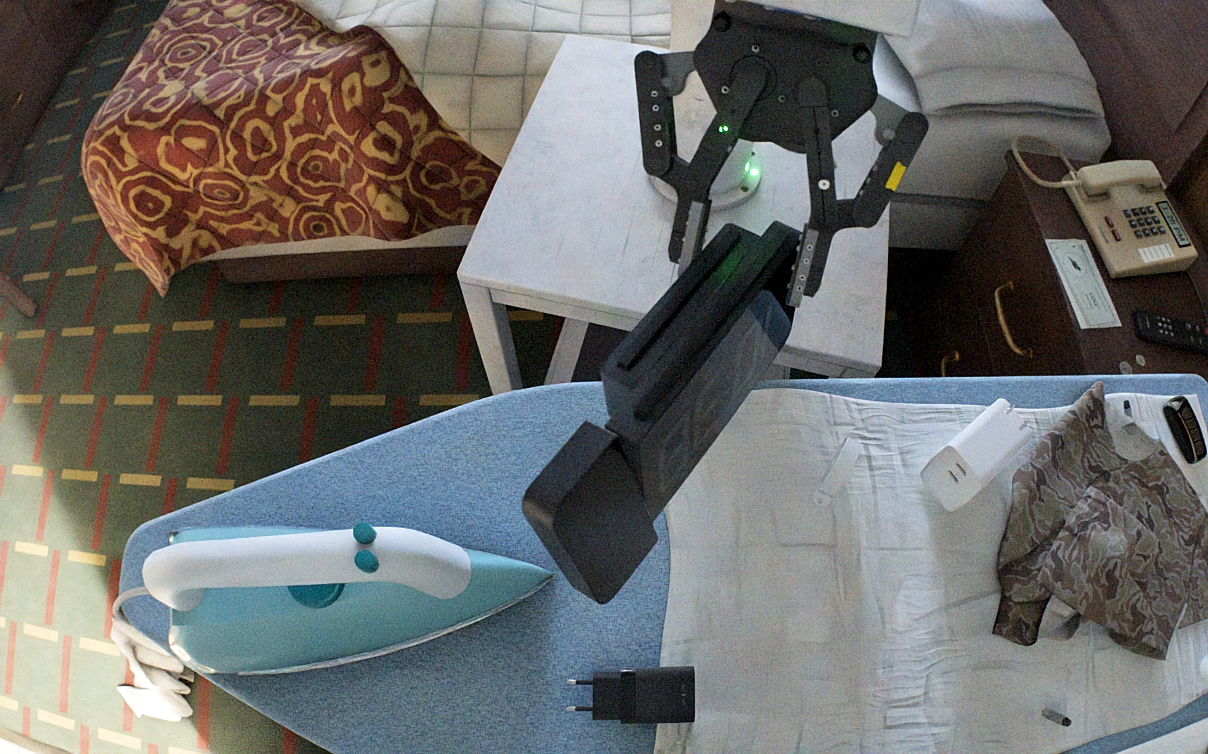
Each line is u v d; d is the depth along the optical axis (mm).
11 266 1737
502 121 1129
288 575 391
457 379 1556
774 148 808
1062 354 973
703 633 507
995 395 589
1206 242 993
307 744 1211
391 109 1100
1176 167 1010
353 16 1221
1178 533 520
